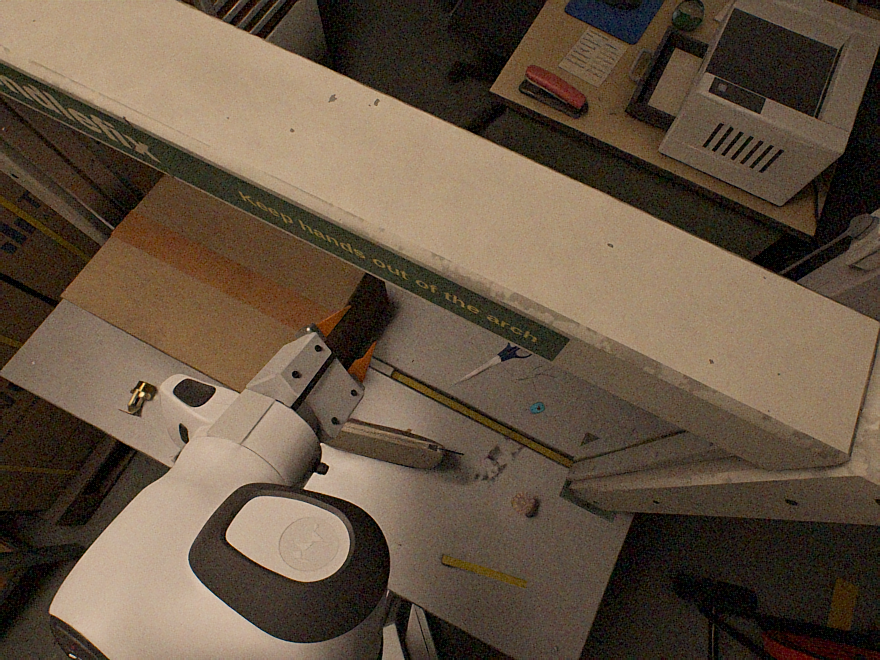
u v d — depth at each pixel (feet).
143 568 0.942
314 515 1.030
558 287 0.975
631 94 3.823
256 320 2.430
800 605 5.118
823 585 5.189
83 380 2.935
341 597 0.944
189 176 1.180
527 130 4.073
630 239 1.017
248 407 1.253
